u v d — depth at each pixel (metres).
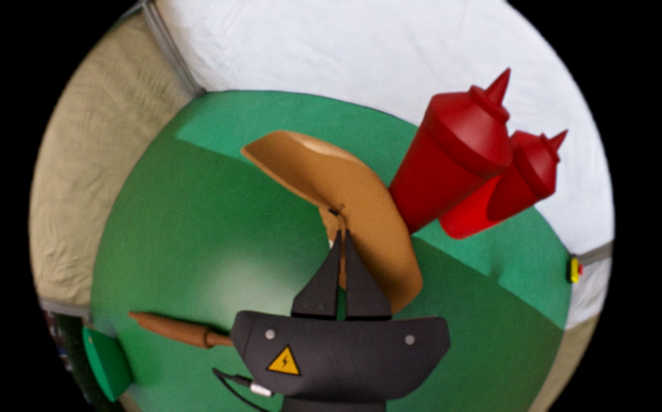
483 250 0.219
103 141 0.207
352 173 0.194
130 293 0.236
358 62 0.241
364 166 0.198
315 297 0.116
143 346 0.193
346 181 0.195
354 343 0.081
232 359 0.197
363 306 0.106
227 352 0.201
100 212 0.288
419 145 0.113
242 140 0.332
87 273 0.231
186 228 0.274
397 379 0.060
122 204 0.333
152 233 0.279
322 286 0.125
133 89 0.214
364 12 0.128
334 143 0.305
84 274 0.212
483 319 0.182
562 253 0.165
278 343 0.083
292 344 0.083
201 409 0.152
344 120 0.327
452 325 0.189
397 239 0.173
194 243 0.262
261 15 0.163
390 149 0.294
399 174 0.163
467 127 0.068
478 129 0.064
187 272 0.246
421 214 0.162
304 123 0.331
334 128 0.320
